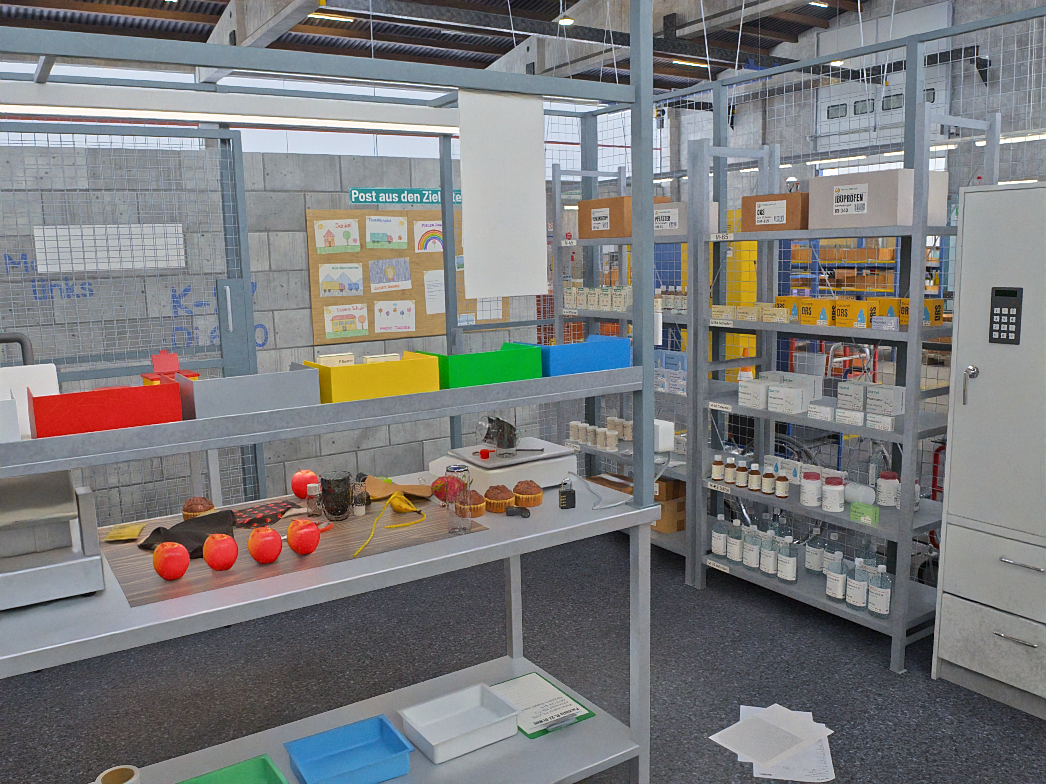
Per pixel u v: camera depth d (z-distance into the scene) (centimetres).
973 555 287.1
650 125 208.8
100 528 216.9
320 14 2202.1
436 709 249.8
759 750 264.9
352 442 582.4
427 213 590.0
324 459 573.0
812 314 329.1
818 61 368.7
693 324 380.6
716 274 432.4
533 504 226.7
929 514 325.8
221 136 391.6
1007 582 278.0
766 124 2966.0
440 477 231.5
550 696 262.4
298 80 2559.5
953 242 1822.5
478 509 218.7
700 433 383.7
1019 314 264.6
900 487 330.7
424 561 188.9
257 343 539.2
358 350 576.6
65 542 176.4
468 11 1749.8
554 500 232.4
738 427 461.1
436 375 187.6
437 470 254.9
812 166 2827.7
